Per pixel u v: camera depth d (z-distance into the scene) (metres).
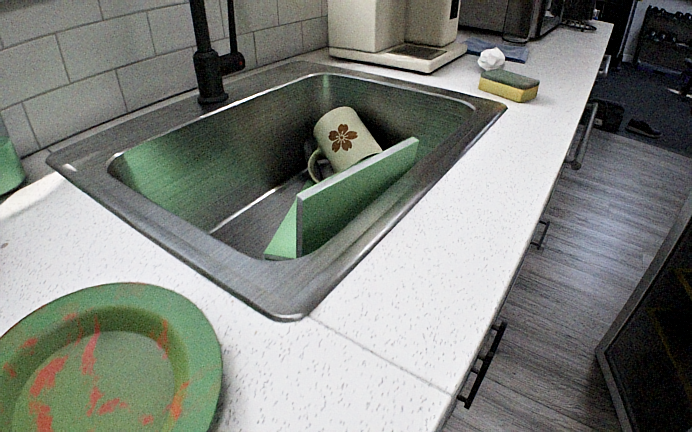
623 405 1.047
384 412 0.219
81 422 0.198
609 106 2.869
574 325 1.372
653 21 4.590
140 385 0.222
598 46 1.156
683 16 4.121
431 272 0.314
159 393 0.219
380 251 0.334
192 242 0.336
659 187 2.205
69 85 0.501
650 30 4.581
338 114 0.713
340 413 0.218
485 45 1.001
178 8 0.601
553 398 1.140
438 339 0.262
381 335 0.264
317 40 0.925
